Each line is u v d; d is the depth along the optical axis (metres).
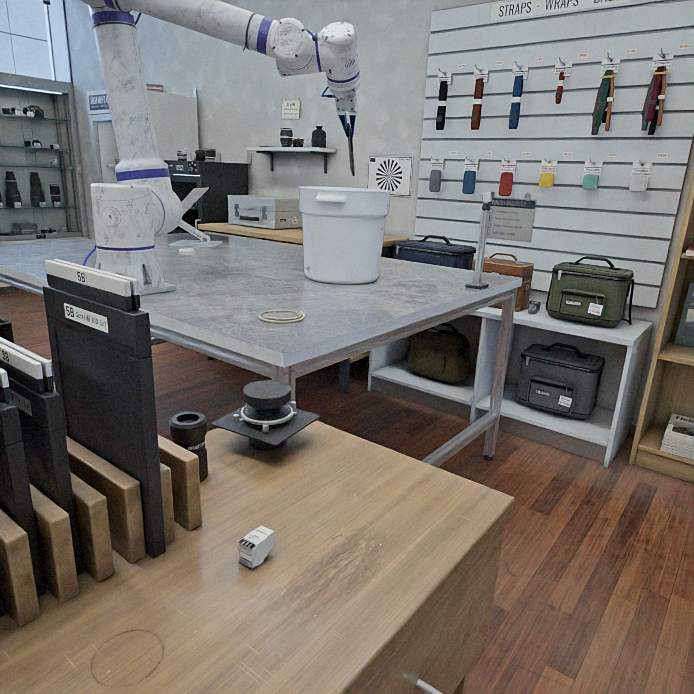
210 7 1.389
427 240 2.982
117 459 0.481
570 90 2.399
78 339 0.477
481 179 2.722
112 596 0.434
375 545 0.506
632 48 2.218
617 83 2.277
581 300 2.259
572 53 2.355
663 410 2.450
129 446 0.462
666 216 2.279
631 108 2.265
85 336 0.465
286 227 3.263
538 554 1.730
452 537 0.522
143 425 0.438
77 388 0.499
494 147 2.648
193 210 3.843
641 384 2.494
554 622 1.465
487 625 0.629
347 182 3.255
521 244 2.669
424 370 2.864
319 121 3.285
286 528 0.525
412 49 2.824
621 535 1.841
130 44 1.559
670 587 1.611
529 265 2.474
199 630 0.405
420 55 2.804
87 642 0.391
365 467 0.641
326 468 0.635
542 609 1.508
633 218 2.348
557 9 2.353
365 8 2.938
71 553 0.420
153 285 1.561
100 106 3.688
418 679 0.482
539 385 2.471
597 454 2.324
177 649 0.388
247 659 0.383
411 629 0.435
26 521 0.408
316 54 1.517
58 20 4.750
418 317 1.507
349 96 1.644
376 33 2.930
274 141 3.538
